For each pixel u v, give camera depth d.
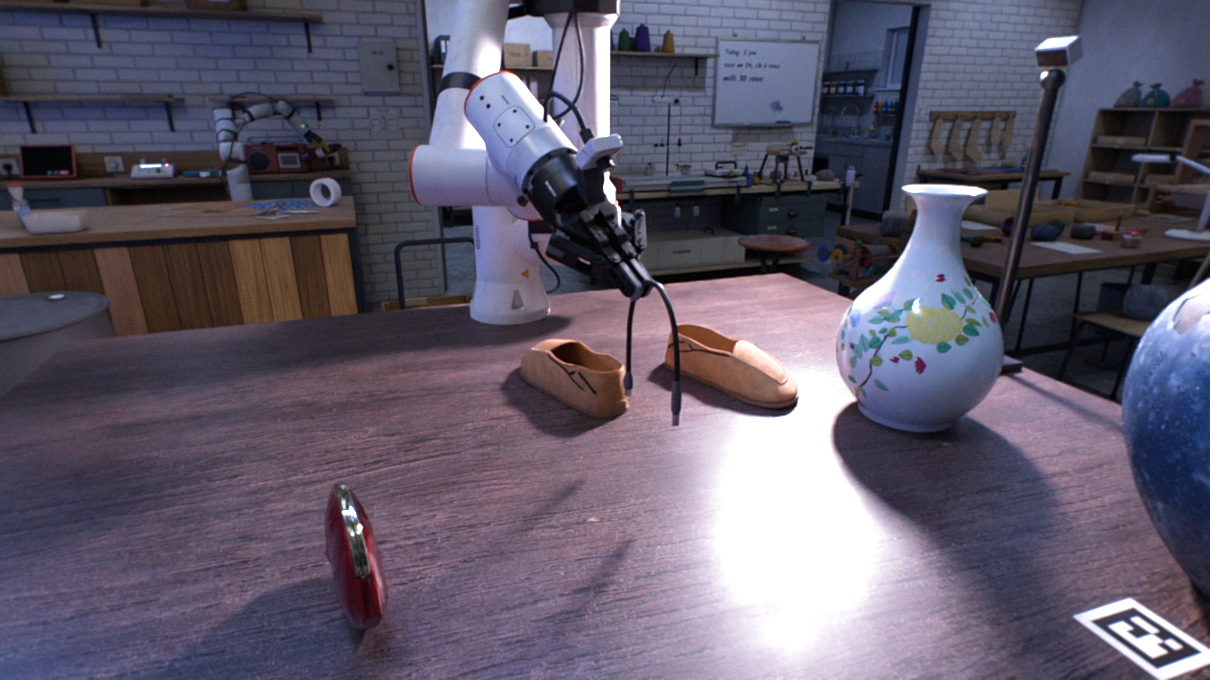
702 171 5.013
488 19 0.928
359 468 0.700
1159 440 0.473
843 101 8.652
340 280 2.391
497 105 0.728
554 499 0.645
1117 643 0.472
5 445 0.747
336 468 0.700
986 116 5.781
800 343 1.066
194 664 0.455
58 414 0.822
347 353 1.023
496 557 0.562
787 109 5.079
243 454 0.728
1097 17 5.668
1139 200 5.280
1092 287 4.836
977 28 5.472
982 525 0.605
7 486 0.667
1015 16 5.566
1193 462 0.445
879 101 8.072
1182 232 2.786
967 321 0.713
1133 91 5.269
